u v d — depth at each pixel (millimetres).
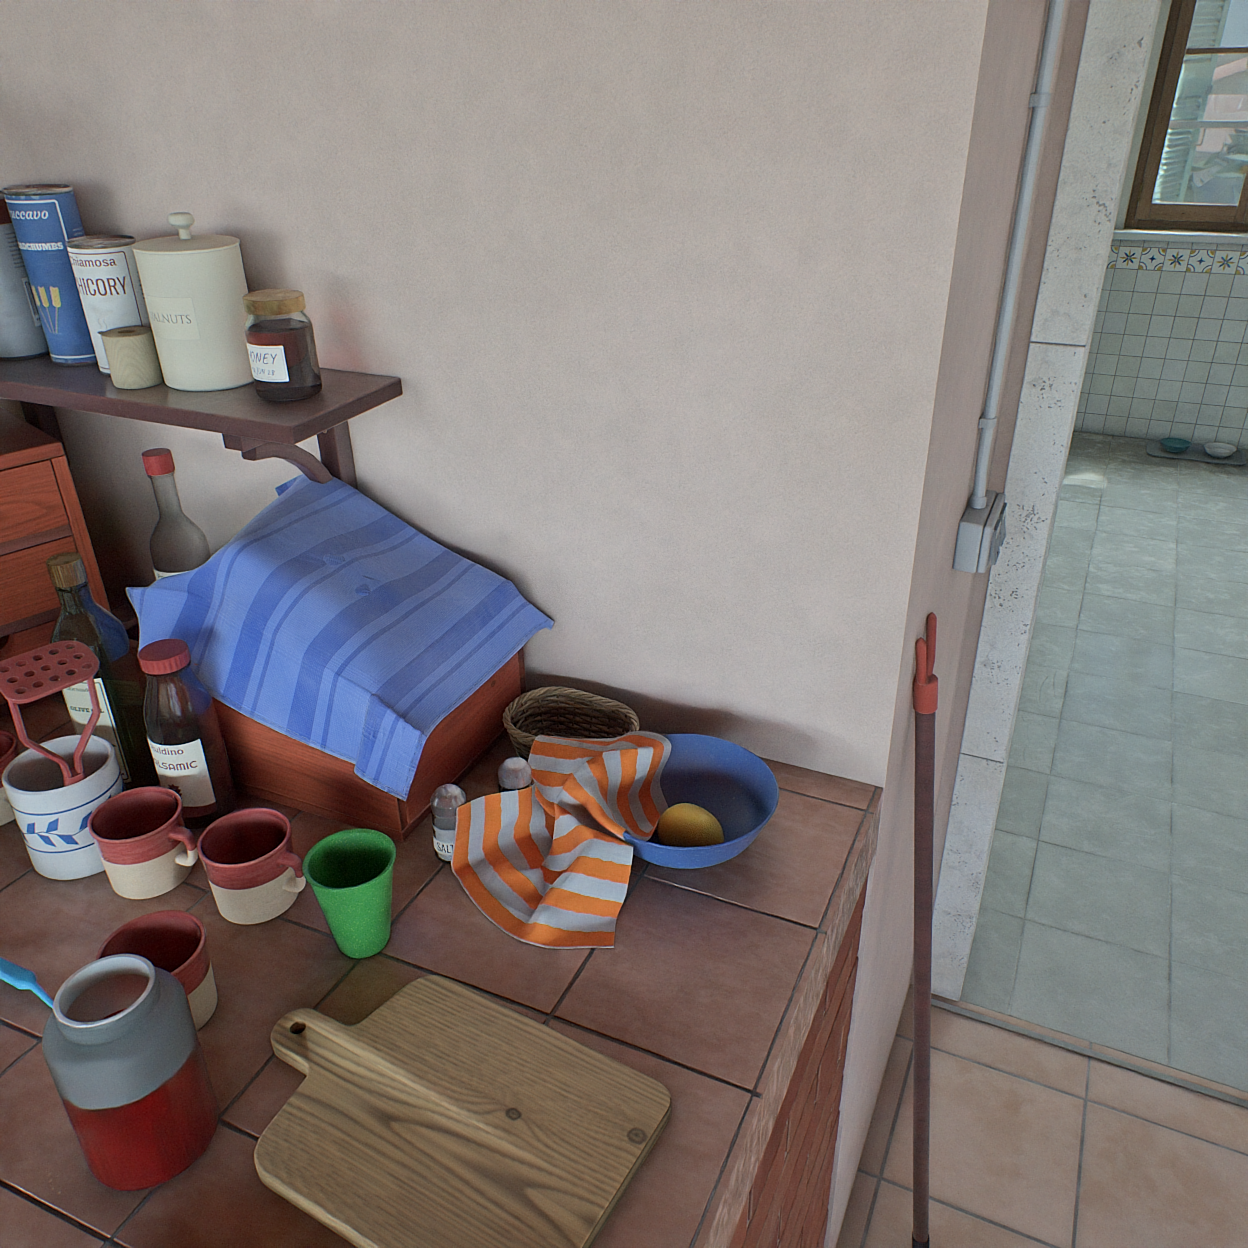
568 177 1069
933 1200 1867
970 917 2131
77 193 1349
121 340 1201
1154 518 4457
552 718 1374
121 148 1288
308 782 1186
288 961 1017
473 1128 838
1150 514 4495
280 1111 855
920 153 927
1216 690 3291
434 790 1203
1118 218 4960
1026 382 1633
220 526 1516
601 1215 776
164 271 1152
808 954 1016
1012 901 2501
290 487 1314
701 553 1201
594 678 1351
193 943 971
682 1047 923
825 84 934
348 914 975
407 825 1165
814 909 1067
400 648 1133
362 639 1120
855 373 1036
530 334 1167
